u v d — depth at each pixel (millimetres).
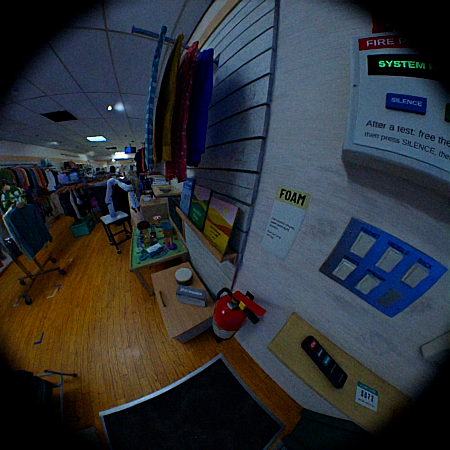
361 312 122
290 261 271
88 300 660
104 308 682
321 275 205
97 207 2079
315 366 123
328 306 189
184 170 306
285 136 202
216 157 401
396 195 73
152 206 1481
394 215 80
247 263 420
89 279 866
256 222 344
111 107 1004
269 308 364
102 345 401
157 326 735
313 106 130
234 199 394
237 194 359
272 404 256
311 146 168
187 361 534
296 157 201
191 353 597
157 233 1293
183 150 276
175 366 480
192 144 304
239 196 354
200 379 425
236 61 177
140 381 304
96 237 1598
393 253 78
